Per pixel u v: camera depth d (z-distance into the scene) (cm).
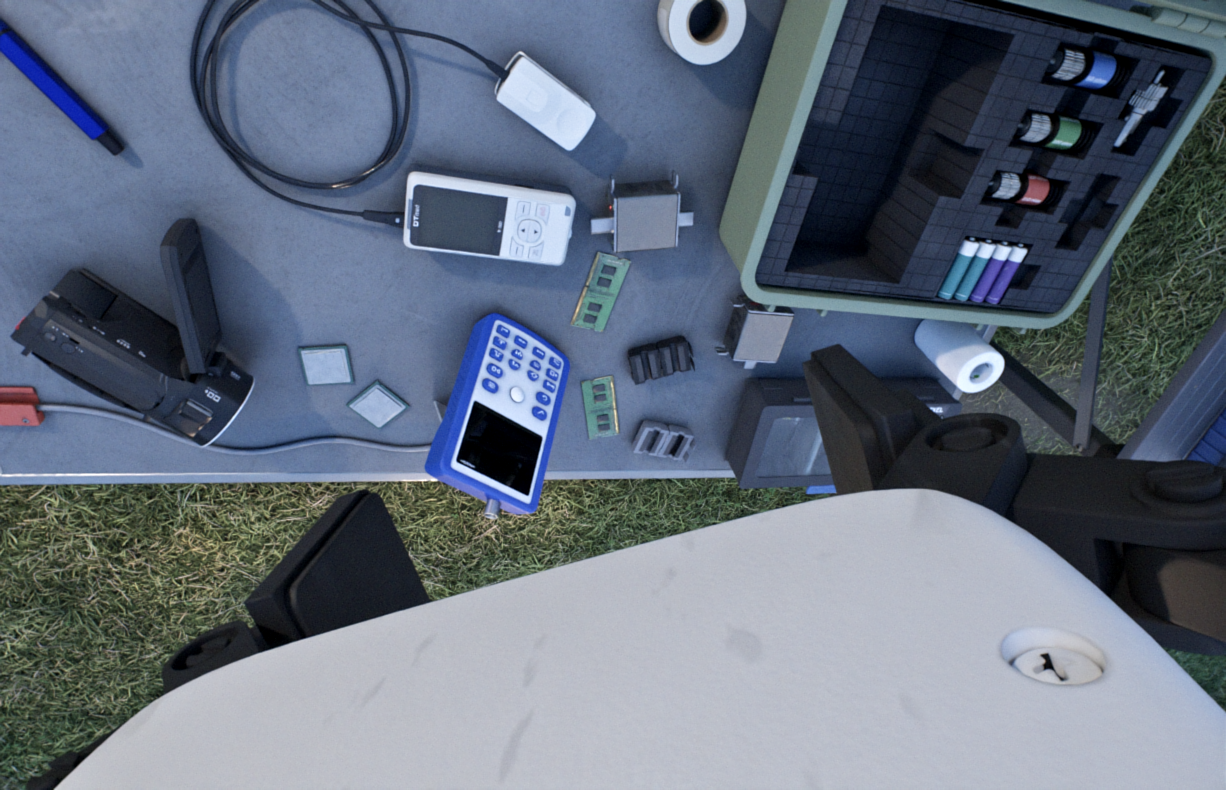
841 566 5.9
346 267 54.8
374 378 61.0
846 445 11.1
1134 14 46.0
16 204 47.8
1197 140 134.5
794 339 67.3
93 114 45.2
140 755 6.8
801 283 53.6
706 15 49.3
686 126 53.5
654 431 69.3
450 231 51.6
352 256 54.4
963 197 52.0
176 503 137.7
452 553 158.7
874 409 9.9
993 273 56.3
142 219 49.9
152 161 47.9
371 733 5.6
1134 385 171.8
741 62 51.6
